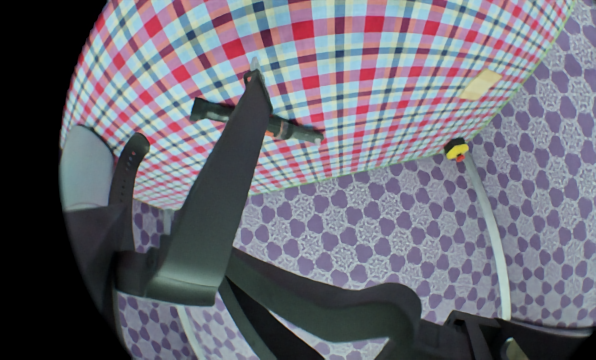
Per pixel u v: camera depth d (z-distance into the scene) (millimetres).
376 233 586
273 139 364
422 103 378
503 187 525
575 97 176
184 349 212
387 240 578
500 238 545
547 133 306
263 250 540
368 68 260
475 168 667
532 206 390
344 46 214
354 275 527
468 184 669
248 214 586
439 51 245
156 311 221
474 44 230
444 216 614
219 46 151
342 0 151
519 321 324
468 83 332
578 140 197
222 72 186
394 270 536
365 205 624
